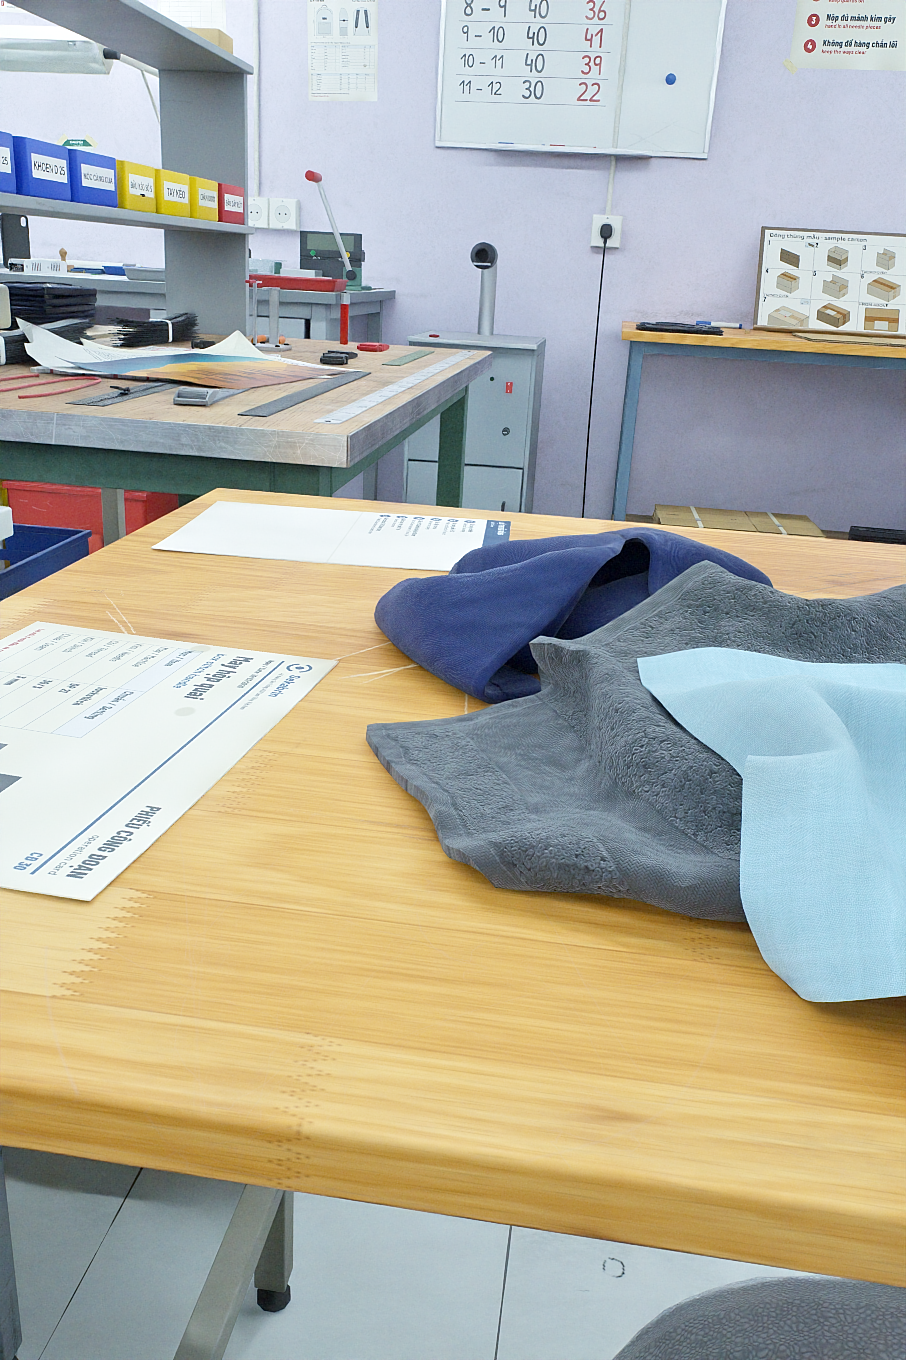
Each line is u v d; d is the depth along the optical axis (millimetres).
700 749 346
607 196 3309
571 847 312
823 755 296
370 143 3366
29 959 278
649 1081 248
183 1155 236
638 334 2827
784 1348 689
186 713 430
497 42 3219
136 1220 1140
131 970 276
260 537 705
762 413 3467
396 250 3459
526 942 297
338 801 369
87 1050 248
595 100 3233
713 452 3528
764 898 286
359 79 3310
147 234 3550
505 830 340
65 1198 1162
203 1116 232
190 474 936
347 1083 243
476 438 3183
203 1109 233
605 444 3567
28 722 414
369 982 277
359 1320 1046
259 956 285
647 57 3177
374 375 1339
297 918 302
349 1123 231
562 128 3270
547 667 429
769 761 304
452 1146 227
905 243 3216
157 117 3308
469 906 312
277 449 884
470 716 429
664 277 3375
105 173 1292
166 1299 1056
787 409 3452
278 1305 1049
